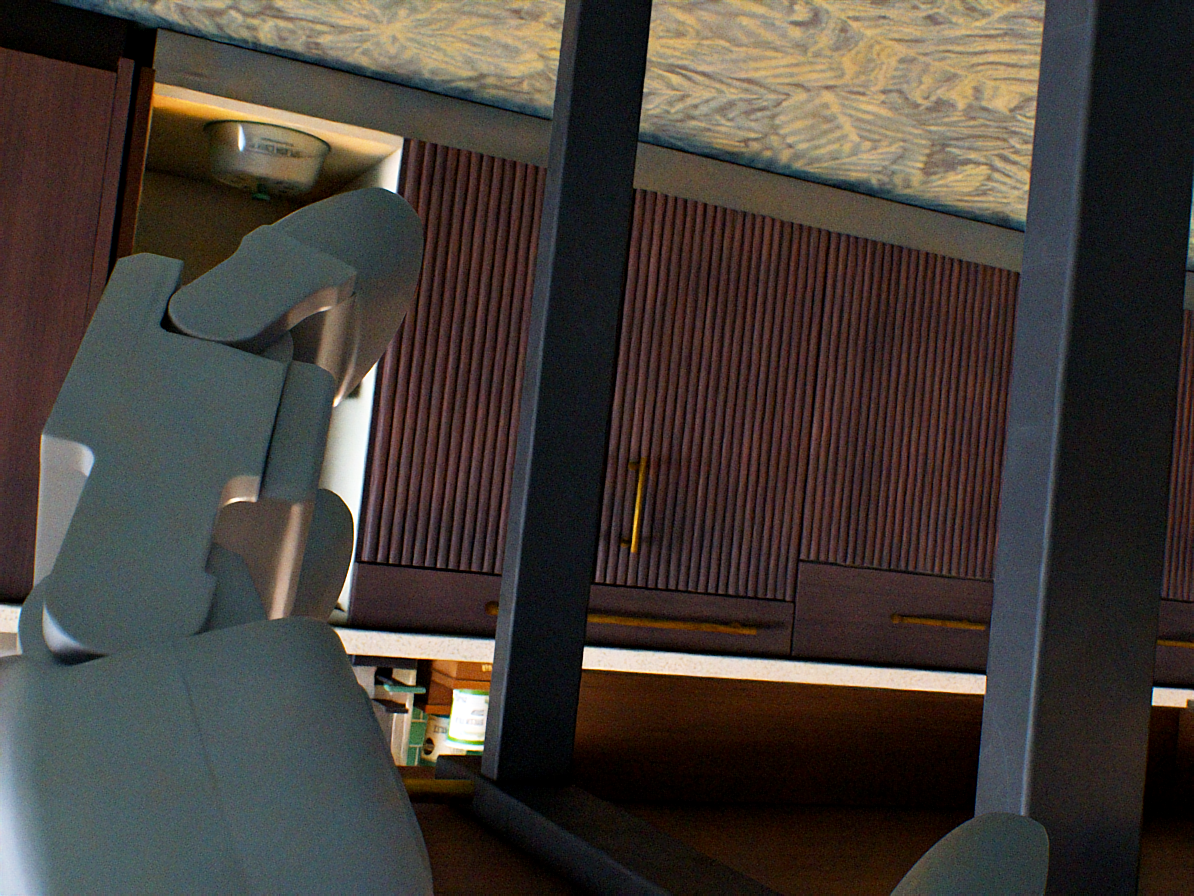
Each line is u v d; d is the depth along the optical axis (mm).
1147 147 458
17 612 1971
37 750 110
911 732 1040
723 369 2496
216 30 2169
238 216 2724
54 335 2039
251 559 150
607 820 757
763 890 641
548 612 844
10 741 110
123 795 109
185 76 2194
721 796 973
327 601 225
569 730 848
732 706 978
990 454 2737
